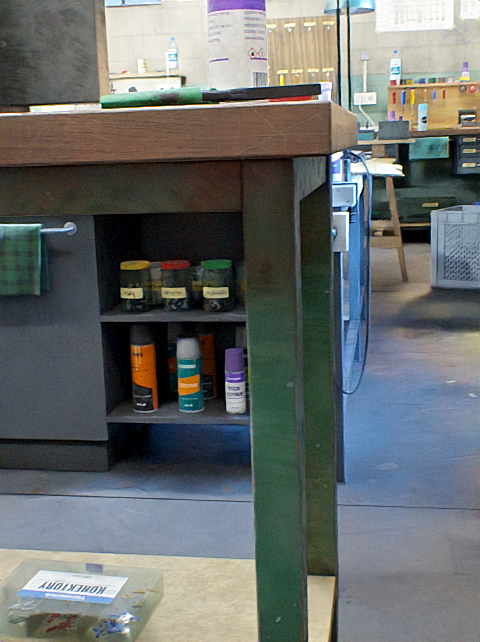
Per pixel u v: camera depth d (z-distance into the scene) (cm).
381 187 729.3
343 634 151.3
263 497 72.0
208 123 64.7
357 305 327.8
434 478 218.1
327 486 116.0
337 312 208.3
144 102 67.8
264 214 67.4
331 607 110.6
